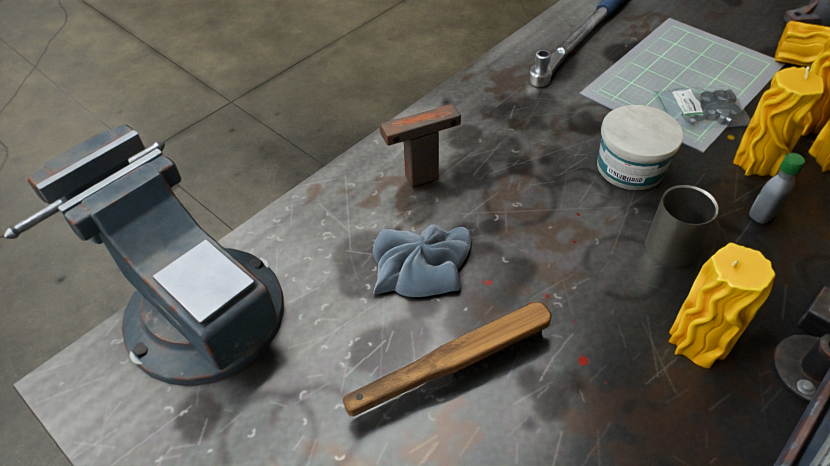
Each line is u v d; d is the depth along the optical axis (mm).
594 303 816
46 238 2100
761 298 663
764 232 885
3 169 2315
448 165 983
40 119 2491
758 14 1229
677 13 1238
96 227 711
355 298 829
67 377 766
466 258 867
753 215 894
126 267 743
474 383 749
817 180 946
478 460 691
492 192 945
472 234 894
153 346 758
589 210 918
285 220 918
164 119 2476
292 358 775
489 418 721
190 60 2721
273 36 2824
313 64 2684
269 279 827
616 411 723
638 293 824
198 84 2613
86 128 2451
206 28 2876
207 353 697
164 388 753
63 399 747
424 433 711
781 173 843
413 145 892
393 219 915
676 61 1136
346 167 986
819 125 996
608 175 942
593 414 721
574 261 860
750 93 1074
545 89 1098
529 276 845
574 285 835
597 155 990
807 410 442
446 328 797
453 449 699
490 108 1068
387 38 2795
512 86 1105
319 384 752
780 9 1238
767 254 860
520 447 699
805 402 720
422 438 708
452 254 839
